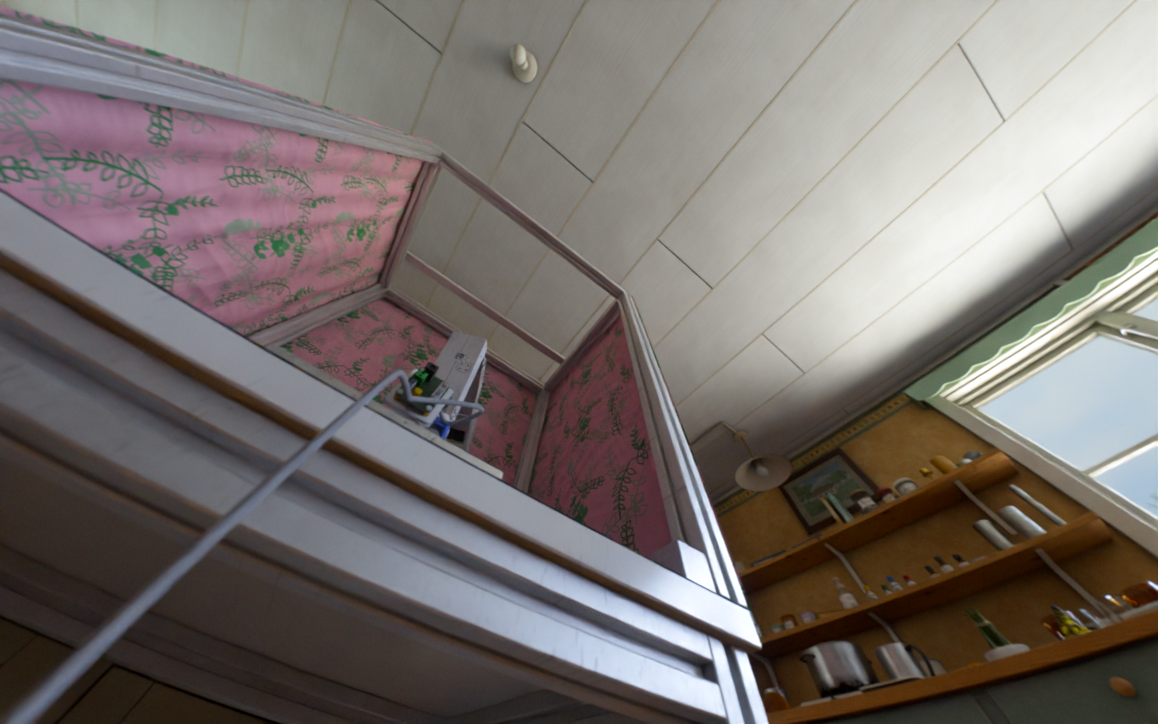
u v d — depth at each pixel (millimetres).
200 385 146
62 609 327
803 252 1412
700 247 1448
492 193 993
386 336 1074
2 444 112
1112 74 981
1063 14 930
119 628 68
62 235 142
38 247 132
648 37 1106
